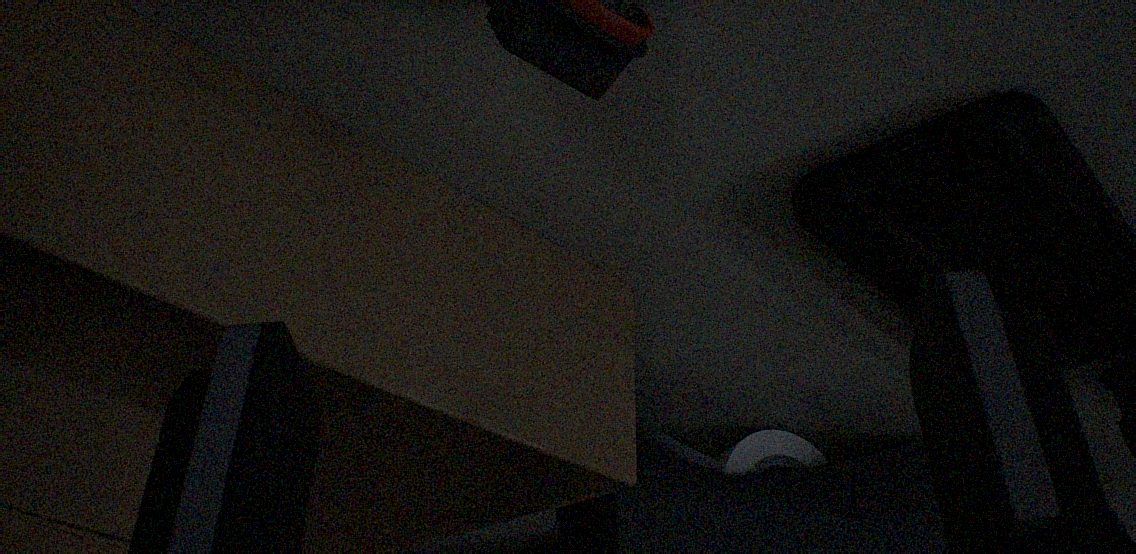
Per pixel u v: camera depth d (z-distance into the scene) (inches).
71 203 8.48
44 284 13.68
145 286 8.76
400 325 10.69
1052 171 10.92
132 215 8.87
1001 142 10.54
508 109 10.80
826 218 11.77
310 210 10.33
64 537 14.49
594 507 15.67
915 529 16.61
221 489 4.82
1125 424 15.15
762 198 12.07
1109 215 11.59
